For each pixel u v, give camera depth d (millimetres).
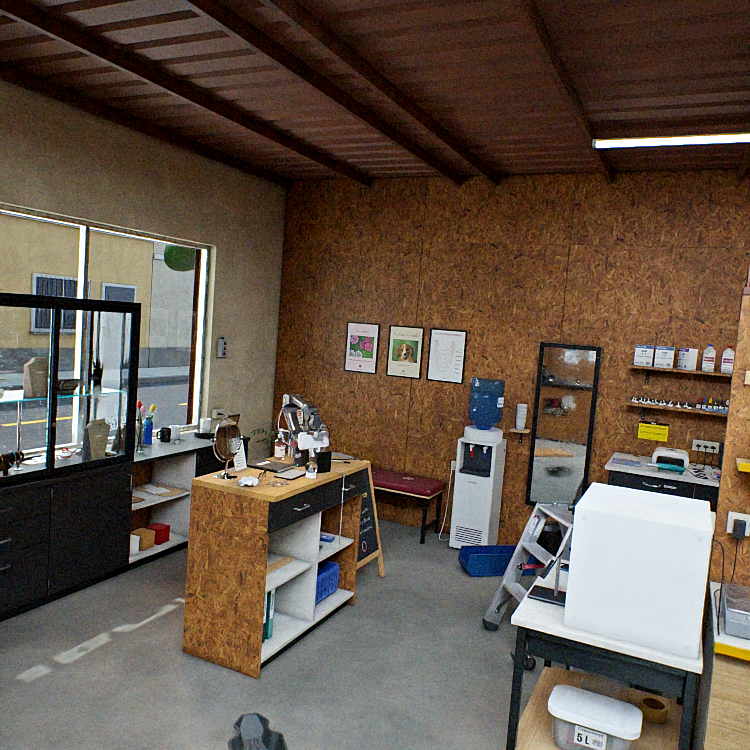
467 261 5441
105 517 4038
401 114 3943
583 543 2143
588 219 5021
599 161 4350
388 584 4434
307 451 3777
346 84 3501
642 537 2065
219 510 3231
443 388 5573
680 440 4806
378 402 5838
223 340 5483
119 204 4431
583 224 5038
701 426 4744
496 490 5185
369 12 2690
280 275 6210
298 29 2681
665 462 4667
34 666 3138
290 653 3437
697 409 4645
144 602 3895
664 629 2048
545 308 5184
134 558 4323
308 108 3981
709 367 4584
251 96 3815
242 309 5744
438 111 3843
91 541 3960
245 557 3175
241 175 5547
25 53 3403
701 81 3104
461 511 5177
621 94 3346
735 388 2497
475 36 2806
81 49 3074
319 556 3702
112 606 3813
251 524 3152
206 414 5463
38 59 3522
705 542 1990
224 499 3216
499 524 5410
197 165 5063
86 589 4010
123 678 3094
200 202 5134
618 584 2102
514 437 5329
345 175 5376
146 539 4484
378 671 3326
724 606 2207
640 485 4380
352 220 5880
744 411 2487
